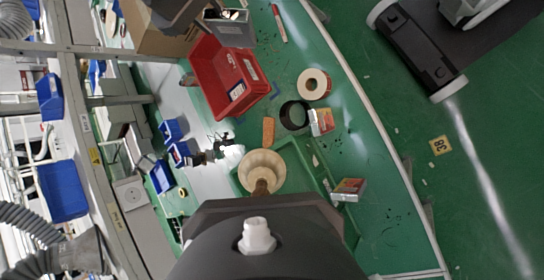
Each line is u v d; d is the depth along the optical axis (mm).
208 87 756
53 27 599
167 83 1088
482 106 877
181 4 222
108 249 596
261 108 742
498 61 799
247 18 279
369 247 599
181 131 1089
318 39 570
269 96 711
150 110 1269
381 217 562
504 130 835
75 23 662
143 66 1232
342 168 608
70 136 629
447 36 796
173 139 1077
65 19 640
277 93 689
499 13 666
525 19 631
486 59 826
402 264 544
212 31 325
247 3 684
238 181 733
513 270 891
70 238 4344
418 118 1083
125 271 500
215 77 808
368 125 540
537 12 613
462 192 1000
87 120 588
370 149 549
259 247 56
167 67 1061
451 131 991
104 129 1217
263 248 55
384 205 552
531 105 758
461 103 936
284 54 644
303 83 580
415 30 856
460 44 772
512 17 648
